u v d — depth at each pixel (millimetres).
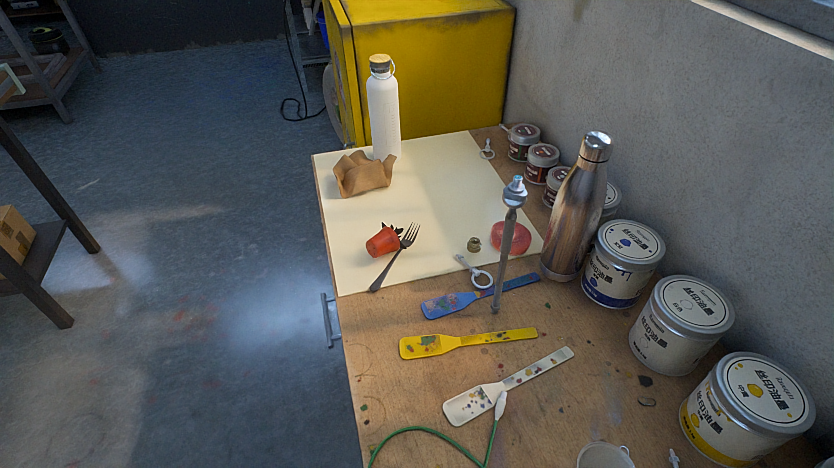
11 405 1522
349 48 1154
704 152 713
